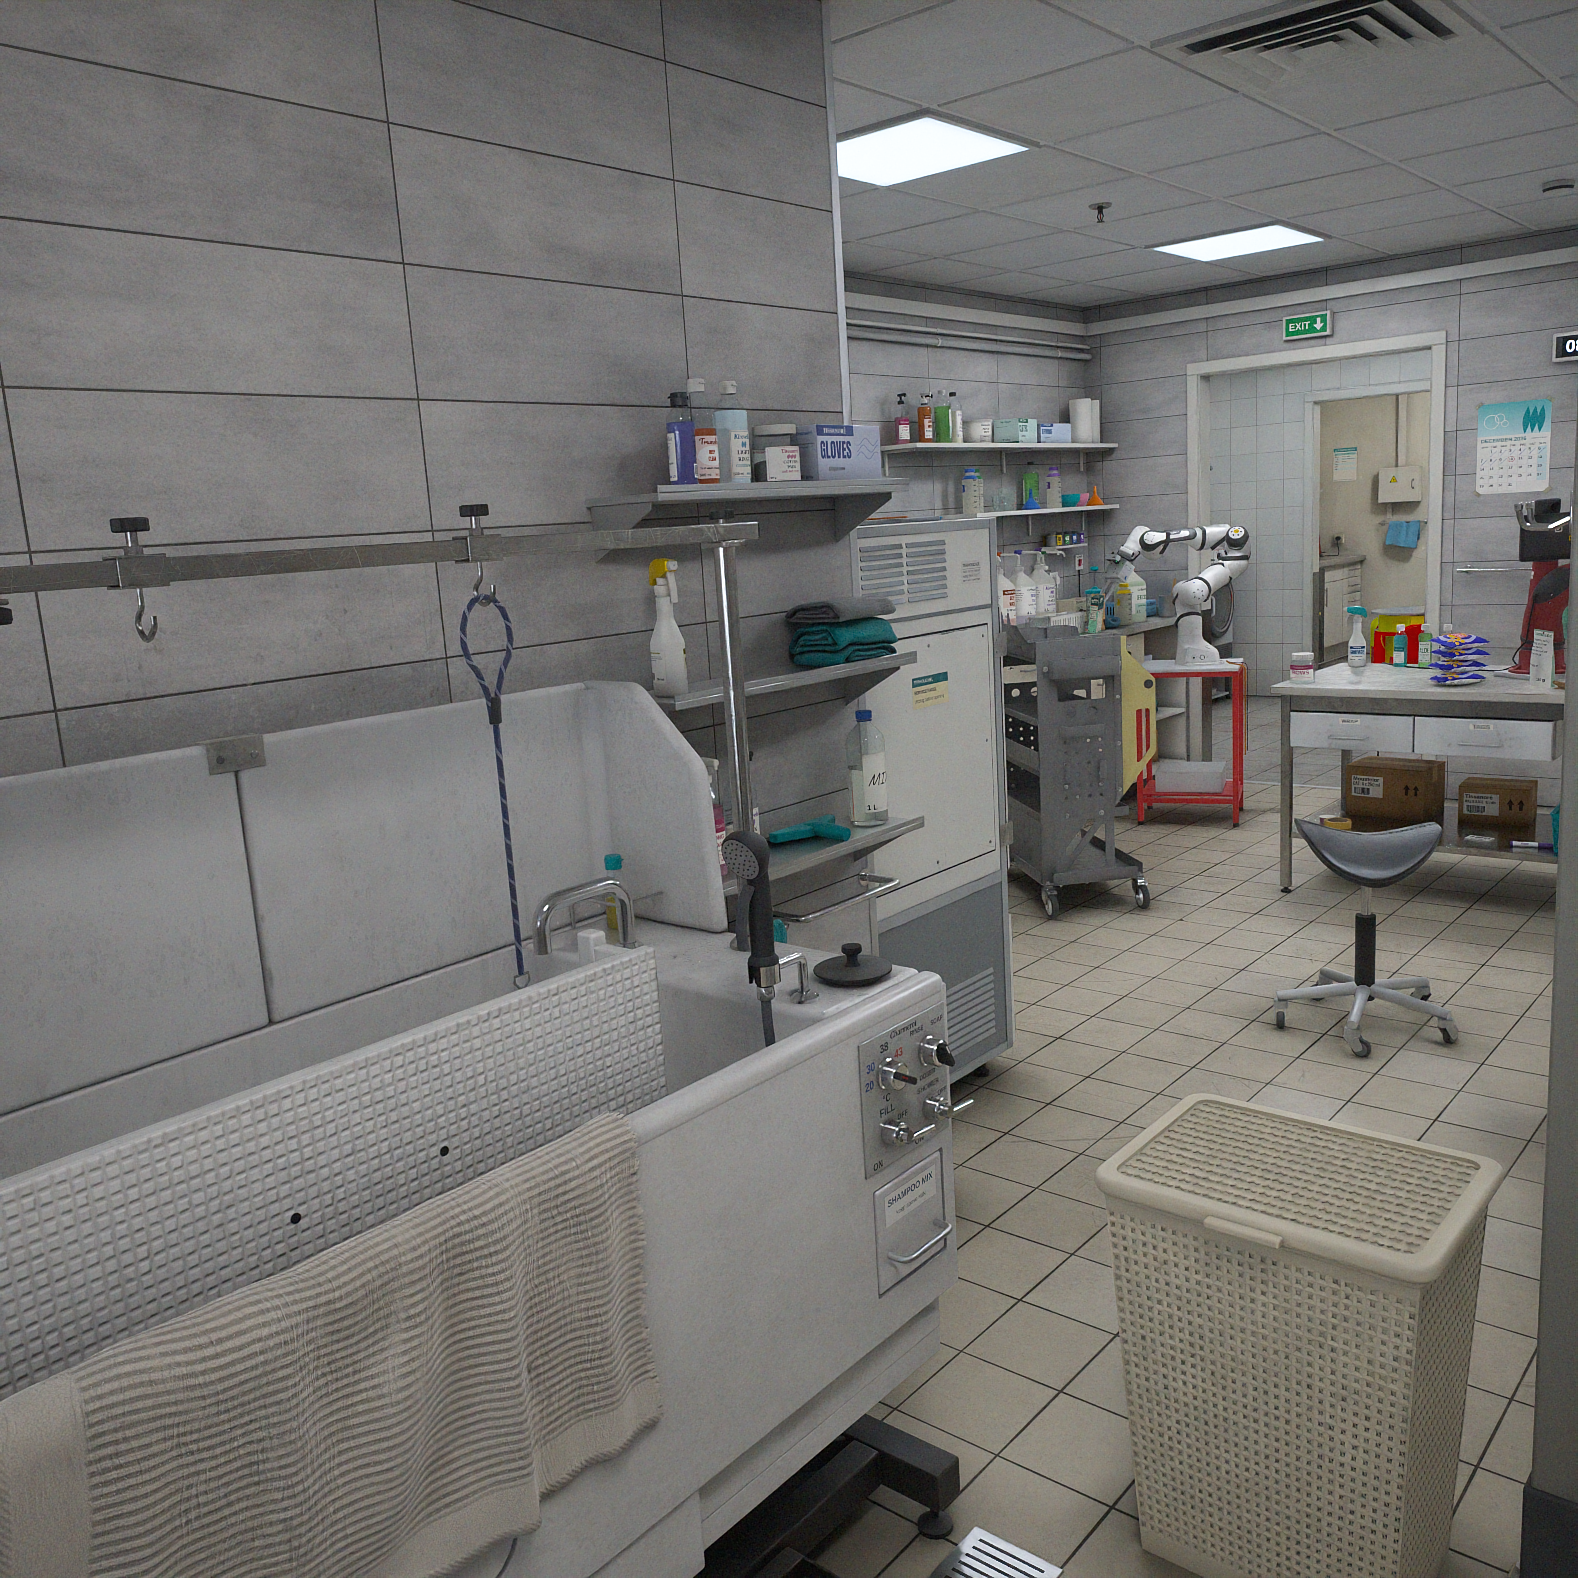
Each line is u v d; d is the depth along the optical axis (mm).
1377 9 3043
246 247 1905
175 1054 1803
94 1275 1172
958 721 3433
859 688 2960
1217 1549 1933
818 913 2804
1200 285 6915
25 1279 1130
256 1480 1179
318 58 1964
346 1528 1244
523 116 2239
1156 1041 3913
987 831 3574
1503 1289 2610
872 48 3122
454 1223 1327
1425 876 5385
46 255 1712
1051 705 5052
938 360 6463
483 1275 1350
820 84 2782
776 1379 1730
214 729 1921
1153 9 2988
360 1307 1248
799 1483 2105
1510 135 4286
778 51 2682
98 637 1794
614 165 2391
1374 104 3841
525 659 2324
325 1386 1234
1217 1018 4056
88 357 1759
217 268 1876
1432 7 3058
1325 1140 1966
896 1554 2040
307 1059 1946
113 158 1764
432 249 2129
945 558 3342
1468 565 6417
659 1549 1598
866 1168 1839
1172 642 7405
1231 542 6369
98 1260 1174
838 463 2703
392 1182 1393
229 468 1910
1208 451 7228
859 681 2957
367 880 2000
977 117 3721
